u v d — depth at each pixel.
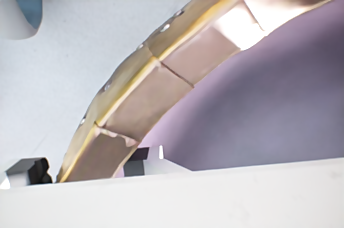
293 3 0.079
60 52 0.206
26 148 0.233
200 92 0.206
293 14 0.080
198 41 0.078
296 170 0.064
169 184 0.063
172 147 0.227
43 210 0.057
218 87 0.213
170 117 0.203
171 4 0.209
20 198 0.063
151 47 0.090
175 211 0.053
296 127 0.256
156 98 0.083
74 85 0.219
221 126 0.248
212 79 0.200
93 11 0.199
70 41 0.204
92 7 0.198
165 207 0.054
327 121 0.245
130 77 0.083
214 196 0.056
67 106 0.225
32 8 0.175
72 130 0.235
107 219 0.052
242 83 0.220
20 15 0.140
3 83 0.207
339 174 0.060
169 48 0.079
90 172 0.089
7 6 0.131
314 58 0.202
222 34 0.079
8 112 0.217
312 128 0.253
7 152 0.231
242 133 0.259
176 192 0.059
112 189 0.063
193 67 0.081
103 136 0.085
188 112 0.216
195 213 0.051
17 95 0.213
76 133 0.106
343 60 0.198
